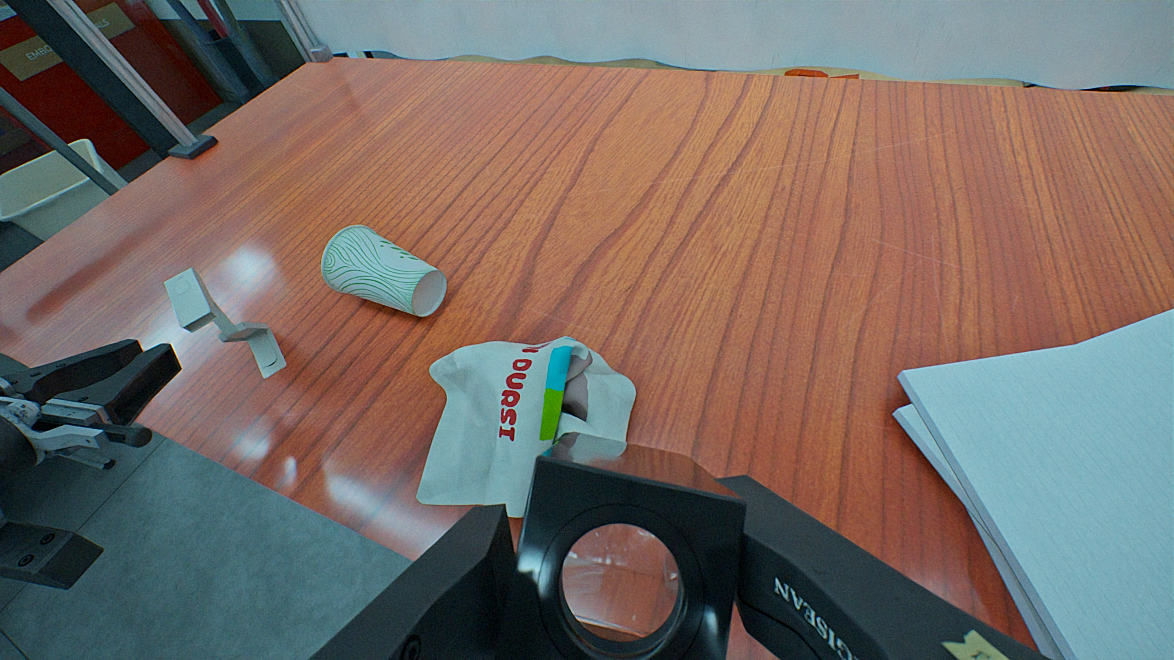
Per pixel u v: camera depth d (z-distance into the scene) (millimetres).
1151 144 492
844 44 650
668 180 564
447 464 367
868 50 641
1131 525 262
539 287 482
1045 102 561
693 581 87
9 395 295
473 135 695
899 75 635
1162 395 303
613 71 764
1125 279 395
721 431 361
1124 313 376
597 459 104
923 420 324
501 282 494
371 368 446
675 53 731
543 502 91
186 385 465
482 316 468
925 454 319
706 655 84
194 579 1085
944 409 318
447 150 679
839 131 580
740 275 456
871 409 355
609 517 90
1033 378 322
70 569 275
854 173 527
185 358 488
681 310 439
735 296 441
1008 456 293
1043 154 505
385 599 85
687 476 106
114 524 1200
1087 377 317
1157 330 341
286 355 471
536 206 568
